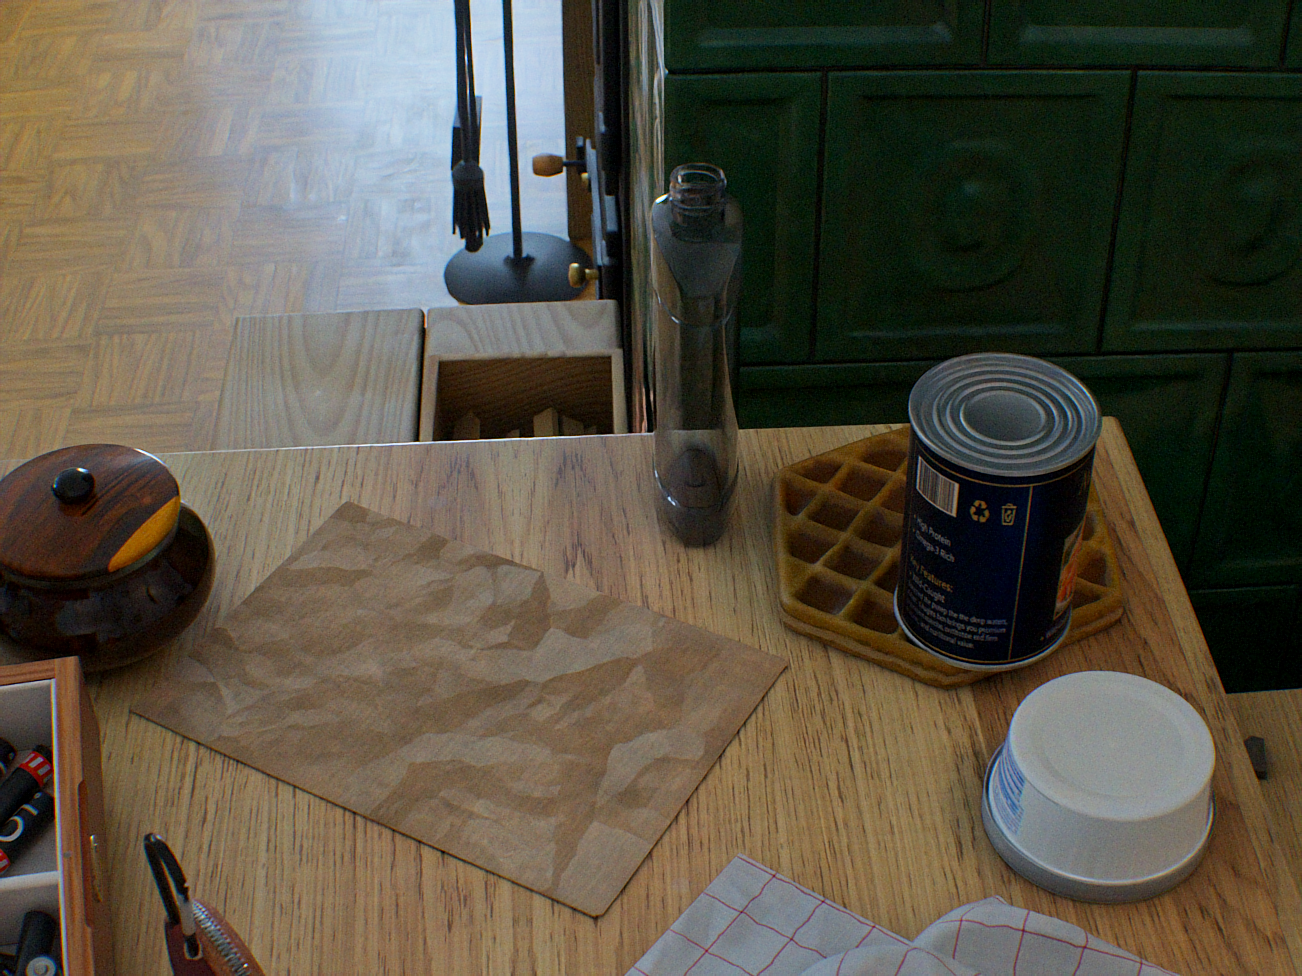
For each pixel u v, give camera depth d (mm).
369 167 2882
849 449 1042
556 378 1535
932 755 890
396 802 866
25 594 895
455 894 826
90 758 815
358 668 934
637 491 1043
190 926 669
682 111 1224
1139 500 1036
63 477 905
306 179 2857
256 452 1070
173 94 3089
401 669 934
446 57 3174
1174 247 1313
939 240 1299
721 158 1253
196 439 2356
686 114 1225
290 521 1023
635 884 831
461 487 1045
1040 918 768
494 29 3258
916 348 1344
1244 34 1214
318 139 2955
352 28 3271
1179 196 1289
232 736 897
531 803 866
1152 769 818
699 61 1203
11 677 821
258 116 3020
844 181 1261
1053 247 1308
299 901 822
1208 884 826
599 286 2015
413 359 1671
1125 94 1233
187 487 1046
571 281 2011
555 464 1061
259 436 1586
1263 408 1402
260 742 894
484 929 811
